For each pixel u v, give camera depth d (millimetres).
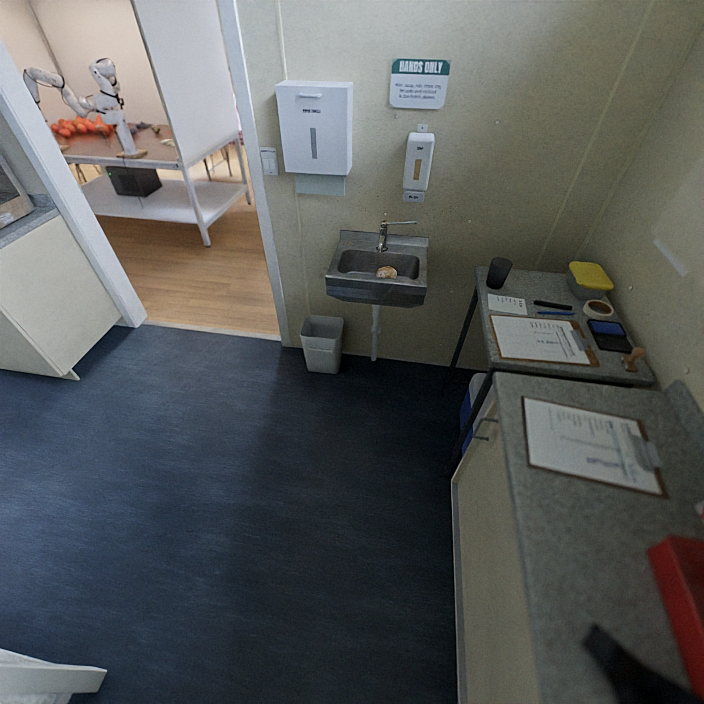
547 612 648
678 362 1000
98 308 2276
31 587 1412
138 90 3478
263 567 1474
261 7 1191
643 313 1168
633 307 1221
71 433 1923
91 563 1477
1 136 1678
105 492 1693
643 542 733
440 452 1856
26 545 1522
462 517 1451
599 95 1207
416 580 1443
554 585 679
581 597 665
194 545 1532
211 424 1971
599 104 1225
